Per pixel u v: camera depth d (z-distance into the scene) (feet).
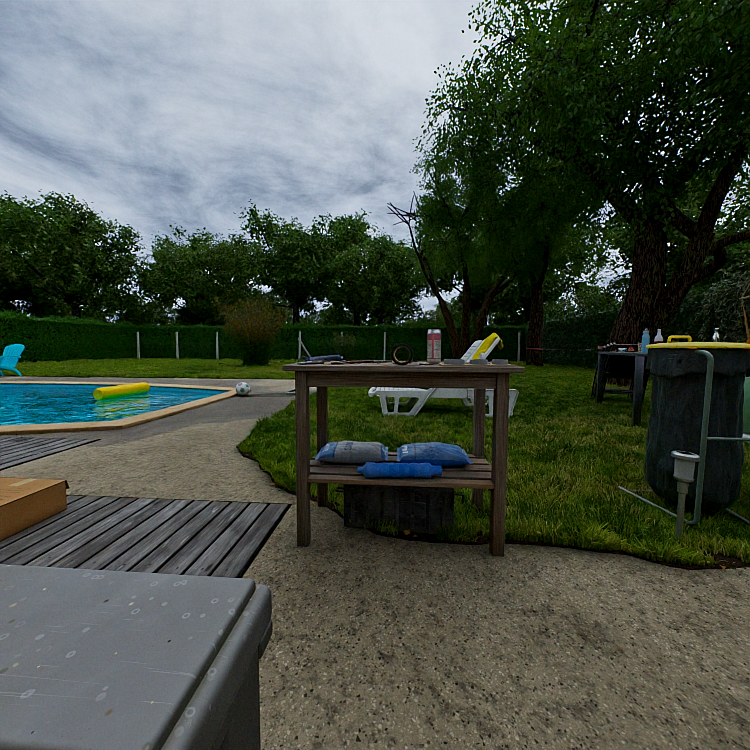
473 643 2.866
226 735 0.622
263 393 18.174
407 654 2.761
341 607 3.257
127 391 18.530
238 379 25.887
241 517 4.926
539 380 25.388
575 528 4.718
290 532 4.569
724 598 3.394
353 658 2.723
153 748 0.454
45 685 0.529
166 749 0.467
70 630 0.631
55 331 52.294
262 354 43.646
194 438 9.222
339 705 2.366
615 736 2.184
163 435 9.520
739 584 3.597
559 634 2.960
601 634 2.961
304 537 4.240
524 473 6.495
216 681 0.568
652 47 14.552
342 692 2.455
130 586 0.747
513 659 2.720
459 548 4.221
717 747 2.126
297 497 4.212
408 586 3.546
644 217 20.234
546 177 29.675
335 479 4.178
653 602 3.337
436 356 4.433
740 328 22.569
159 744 0.463
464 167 29.548
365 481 4.147
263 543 4.390
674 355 4.964
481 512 5.041
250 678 0.692
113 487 6.002
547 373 31.700
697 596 3.420
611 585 3.574
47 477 6.446
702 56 15.026
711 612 3.213
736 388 4.685
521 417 11.827
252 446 8.120
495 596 3.409
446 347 64.032
